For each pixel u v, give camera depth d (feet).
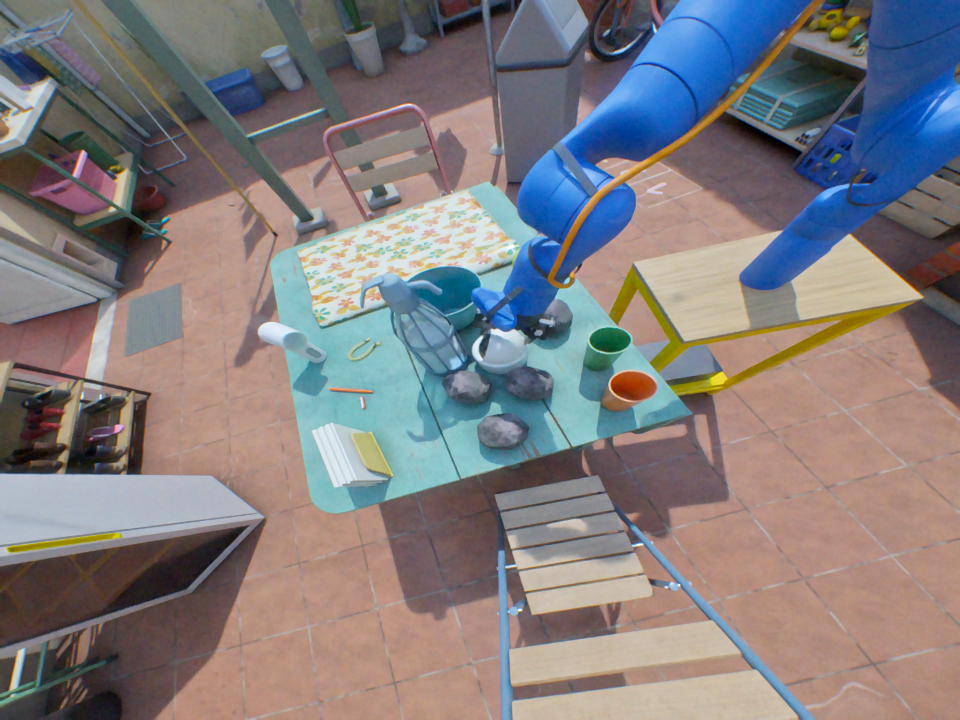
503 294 1.340
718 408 4.052
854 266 2.057
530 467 4.149
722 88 0.670
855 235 4.756
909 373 3.840
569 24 4.354
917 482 3.383
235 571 4.245
